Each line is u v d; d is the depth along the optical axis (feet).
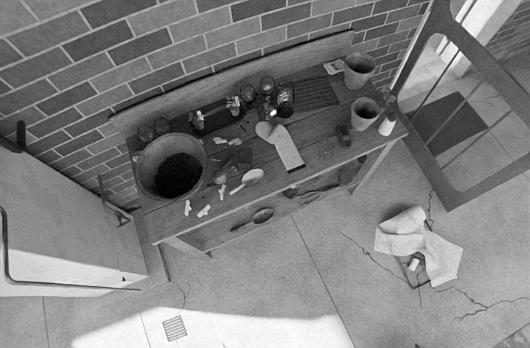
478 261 5.717
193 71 3.787
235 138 4.065
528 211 6.105
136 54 3.150
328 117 4.149
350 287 5.696
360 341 5.243
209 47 3.545
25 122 3.164
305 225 6.284
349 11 3.929
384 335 5.257
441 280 5.586
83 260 3.700
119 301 5.671
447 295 5.480
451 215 6.190
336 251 6.019
